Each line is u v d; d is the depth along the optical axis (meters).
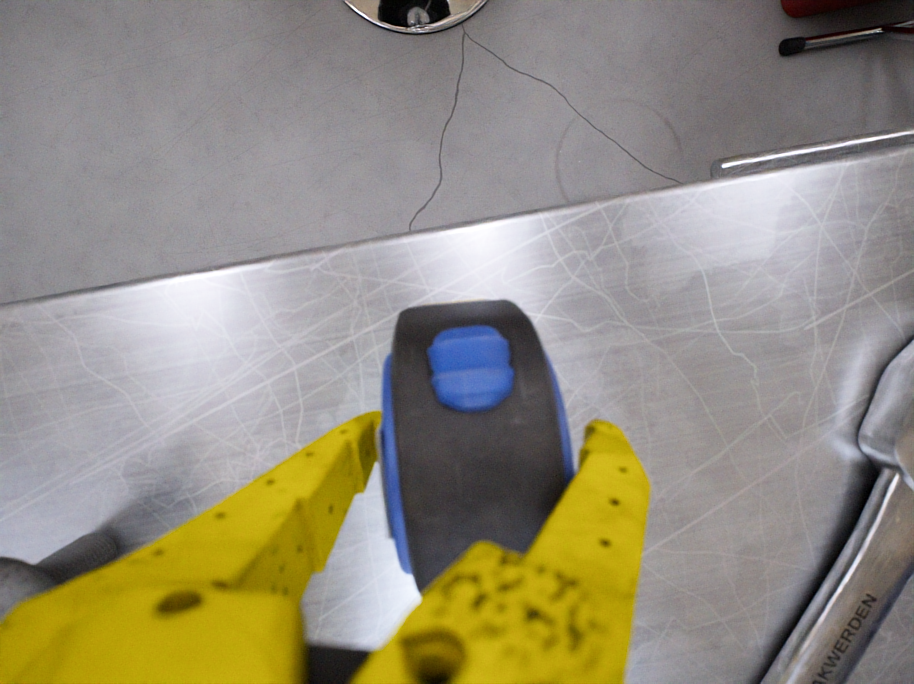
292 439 0.154
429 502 0.089
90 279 0.995
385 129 1.011
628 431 0.159
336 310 0.153
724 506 0.162
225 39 0.988
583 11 1.021
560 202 1.035
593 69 1.027
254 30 0.990
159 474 0.153
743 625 0.164
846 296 0.161
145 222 0.995
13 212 0.982
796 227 0.159
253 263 0.152
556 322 0.157
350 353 0.154
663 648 0.163
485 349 0.092
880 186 0.160
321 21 0.996
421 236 0.154
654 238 0.157
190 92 0.989
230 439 0.153
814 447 0.163
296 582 0.081
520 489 0.090
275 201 1.006
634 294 0.158
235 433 0.153
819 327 0.161
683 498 0.161
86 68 0.977
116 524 0.153
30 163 0.979
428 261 0.154
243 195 1.003
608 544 0.070
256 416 0.153
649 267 0.157
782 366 0.161
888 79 1.059
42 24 0.969
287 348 0.153
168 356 0.151
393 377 0.095
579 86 1.027
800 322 0.161
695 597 0.163
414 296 0.154
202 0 0.982
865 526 0.157
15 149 0.977
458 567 0.051
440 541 0.091
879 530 0.154
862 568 0.155
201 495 0.153
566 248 0.156
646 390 0.159
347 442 0.100
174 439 0.152
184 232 1.000
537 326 0.156
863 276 0.161
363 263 0.153
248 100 0.995
